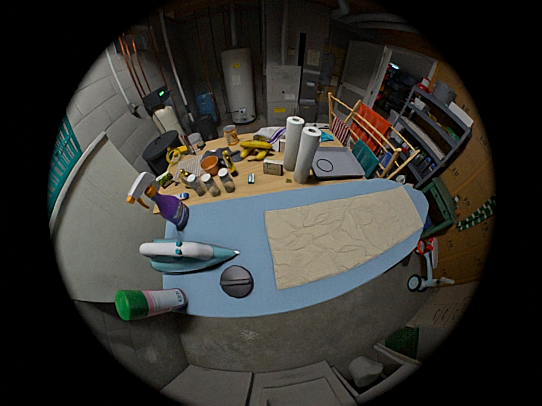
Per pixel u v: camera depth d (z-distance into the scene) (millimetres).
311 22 629
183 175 462
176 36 586
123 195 320
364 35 678
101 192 204
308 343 670
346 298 878
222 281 266
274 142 668
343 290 274
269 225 372
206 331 708
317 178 553
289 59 1223
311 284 291
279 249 337
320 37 869
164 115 825
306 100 1956
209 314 240
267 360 577
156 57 499
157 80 727
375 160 575
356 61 1258
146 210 463
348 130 738
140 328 304
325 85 2057
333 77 1858
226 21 690
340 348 588
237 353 608
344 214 389
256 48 1292
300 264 315
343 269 299
